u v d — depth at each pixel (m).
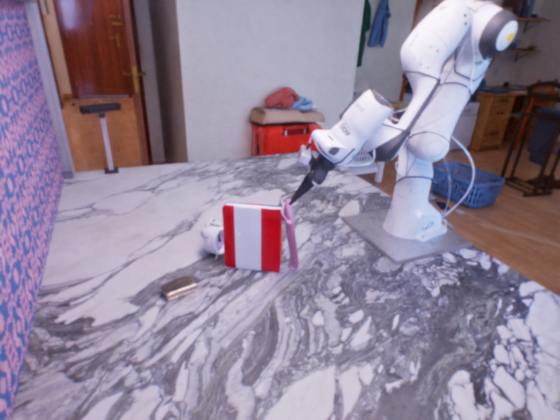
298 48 2.842
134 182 1.667
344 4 2.859
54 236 1.227
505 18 0.920
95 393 0.720
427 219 1.278
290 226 1.050
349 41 3.001
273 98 2.759
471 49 1.010
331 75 3.055
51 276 1.038
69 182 1.635
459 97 1.088
